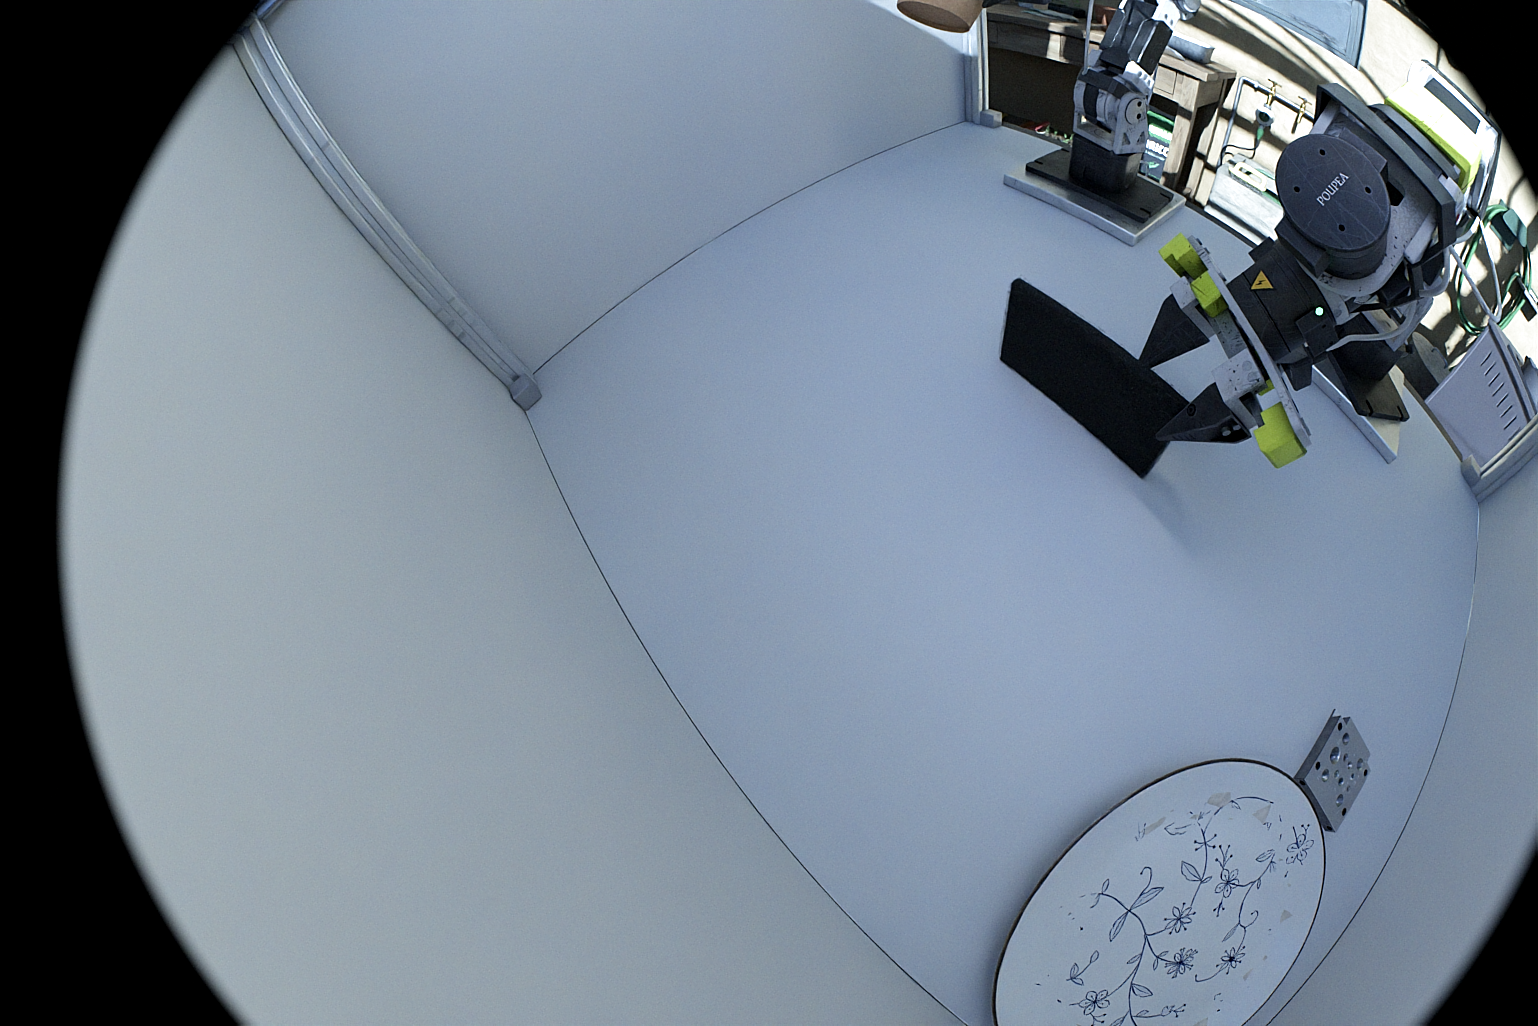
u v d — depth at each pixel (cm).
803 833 26.8
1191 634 27.0
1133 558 30.0
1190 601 27.8
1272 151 95.3
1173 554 29.4
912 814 26.2
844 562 33.7
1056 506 32.6
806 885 23.8
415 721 10.0
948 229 47.3
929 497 34.6
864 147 56.1
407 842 6.8
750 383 42.0
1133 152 38.5
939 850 25.0
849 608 32.3
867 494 35.5
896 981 19.9
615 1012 7.4
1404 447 26.5
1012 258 43.8
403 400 20.8
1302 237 10.2
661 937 11.8
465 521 21.1
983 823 25.2
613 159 37.9
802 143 50.4
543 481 38.5
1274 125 84.6
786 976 14.5
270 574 6.9
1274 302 15.7
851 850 25.9
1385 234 6.6
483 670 15.1
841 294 45.0
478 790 10.6
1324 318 13.5
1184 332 24.0
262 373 8.5
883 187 53.4
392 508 15.1
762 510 36.5
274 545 7.4
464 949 5.7
